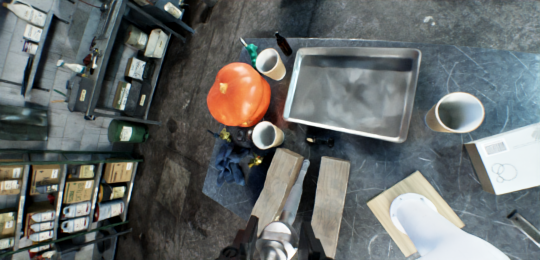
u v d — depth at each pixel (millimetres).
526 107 374
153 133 2584
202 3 2465
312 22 1621
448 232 251
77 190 2022
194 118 2189
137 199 2586
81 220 2068
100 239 2185
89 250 2499
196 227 1948
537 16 903
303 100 651
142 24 2498
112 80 2354
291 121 625
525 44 924
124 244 2643
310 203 592
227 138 740
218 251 1768
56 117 1907
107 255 2446
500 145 360
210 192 799
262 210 574
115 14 1727
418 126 482
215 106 577
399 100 511
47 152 1869
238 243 106
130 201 2680
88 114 1736
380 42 556
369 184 520
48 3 1607
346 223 533
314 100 632
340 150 571
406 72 511
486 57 424
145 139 2672
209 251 1822
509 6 975
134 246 2498
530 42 912
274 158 577
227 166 715
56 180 1843
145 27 2546
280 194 570
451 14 1131
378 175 512
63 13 1734
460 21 1102
